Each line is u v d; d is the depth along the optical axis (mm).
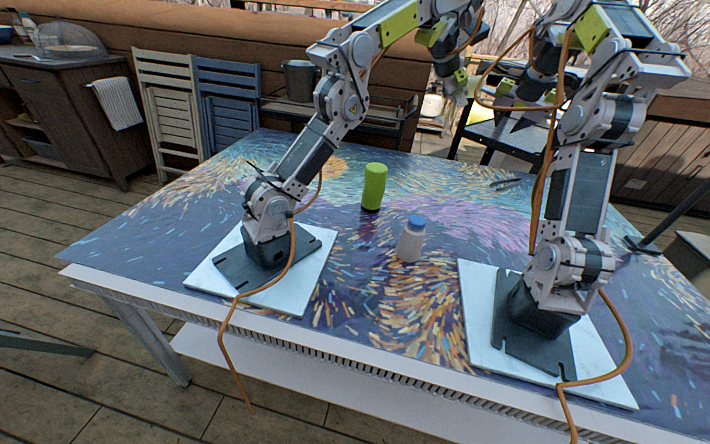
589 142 401
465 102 600
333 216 729
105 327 1180
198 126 1818
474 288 552
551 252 416
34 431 886
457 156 3049
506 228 749
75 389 989
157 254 572
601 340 480
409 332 475
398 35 432
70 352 999
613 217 841
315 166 479
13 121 1874
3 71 1561
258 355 915
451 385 413
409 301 527
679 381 443
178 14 1534
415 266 604
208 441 901
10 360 1048
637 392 424
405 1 432
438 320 499
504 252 667
